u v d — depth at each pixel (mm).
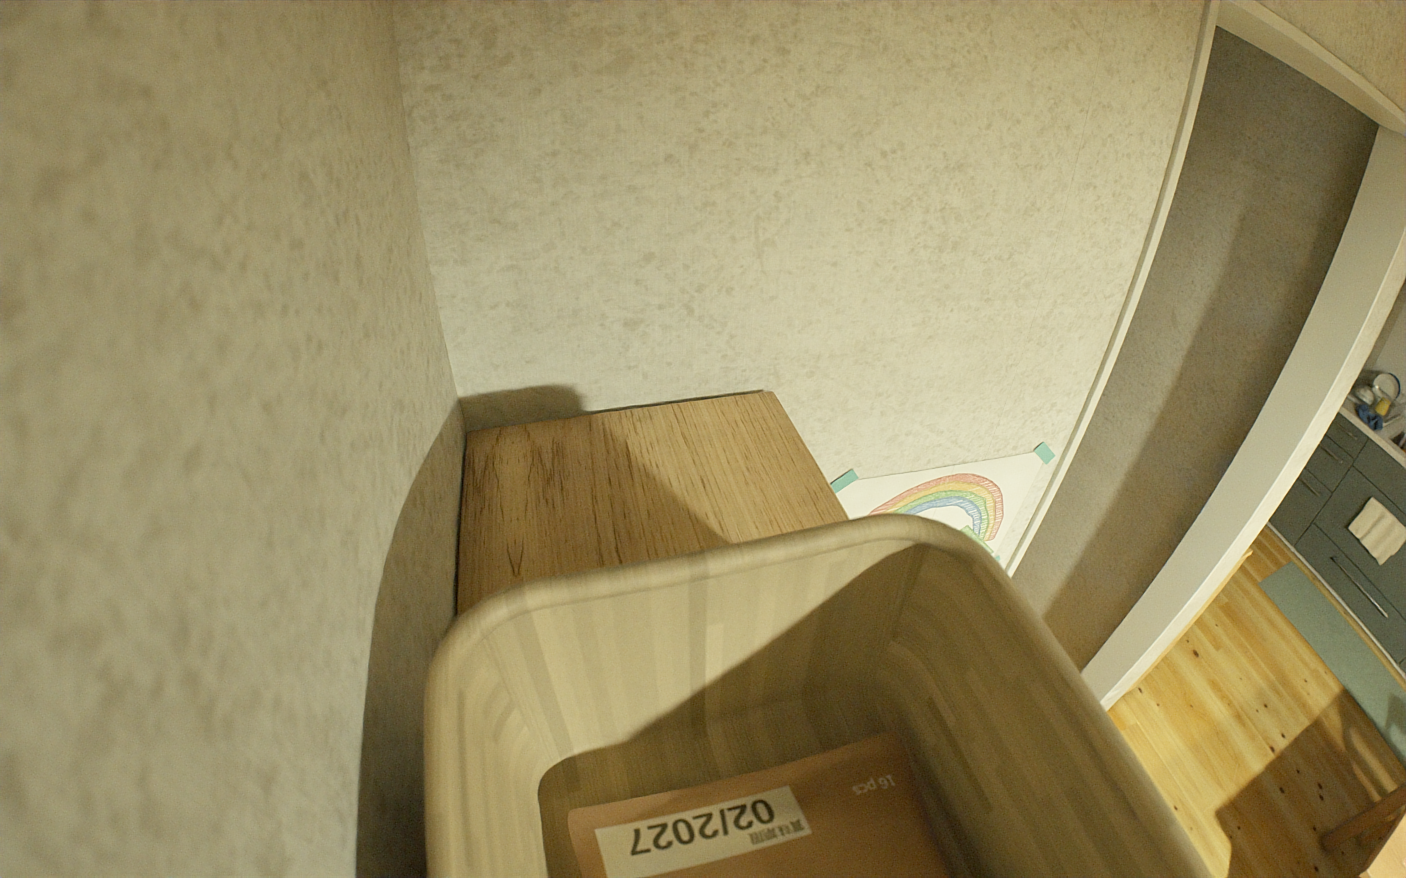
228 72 99
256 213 118
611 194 332
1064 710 140
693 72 300
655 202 341
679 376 419
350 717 135
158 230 79
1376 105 430
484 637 158
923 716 209
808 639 214
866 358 451
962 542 182
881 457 522
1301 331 829
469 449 375
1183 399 1232
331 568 146
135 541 68
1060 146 376
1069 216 416
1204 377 1160
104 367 65
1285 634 1941
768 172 346
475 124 288
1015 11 309
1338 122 693
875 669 229
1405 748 1322
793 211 365
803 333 423
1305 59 395
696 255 368
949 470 558
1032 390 525
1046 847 140
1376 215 624
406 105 271
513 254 338
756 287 392
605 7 268
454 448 349
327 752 117
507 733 177
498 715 172
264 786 86
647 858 167
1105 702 1495
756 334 414
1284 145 830
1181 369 1227
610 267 359
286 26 126
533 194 320
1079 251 440
